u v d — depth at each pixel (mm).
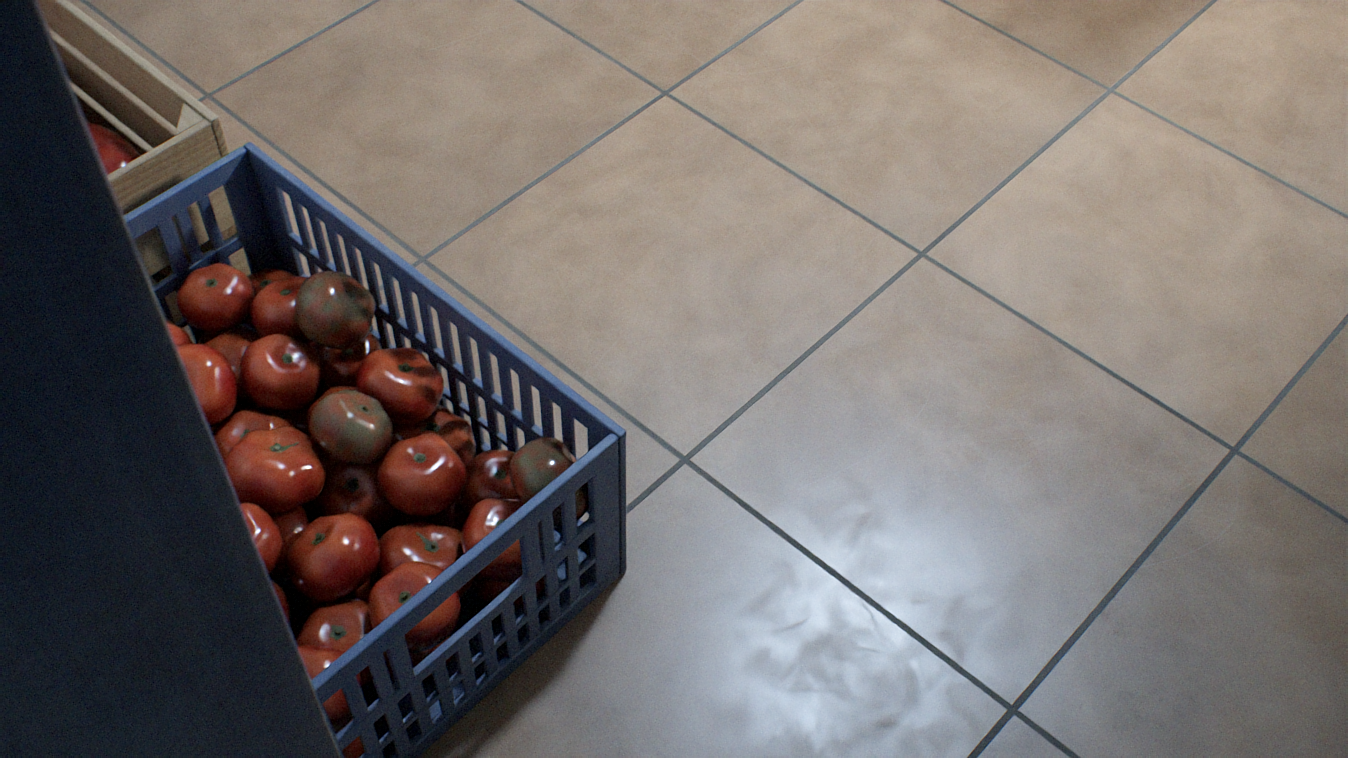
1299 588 1123
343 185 1375
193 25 1518
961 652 1082
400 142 1414
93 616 397
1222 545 1146
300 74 1473
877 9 1563
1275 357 1270
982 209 1376
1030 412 1225
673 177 1393
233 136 1413
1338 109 1479
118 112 1300
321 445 1031
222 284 1137
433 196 1368
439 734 1024
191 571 420
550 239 1337
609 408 1216
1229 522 1160
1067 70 1507
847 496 1167
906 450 1197
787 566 1124
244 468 1005
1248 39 1547
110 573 392
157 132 1258
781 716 1046
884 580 1119
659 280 1309
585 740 1031
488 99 1456
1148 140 1442
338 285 1088
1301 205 1390
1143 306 1303
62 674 401
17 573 364
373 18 1533
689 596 1106
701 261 1324
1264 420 1226
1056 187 1397
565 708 1045
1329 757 1036
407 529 1030
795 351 1260
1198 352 1271
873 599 1108
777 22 1545
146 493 384
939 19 1555
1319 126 1462
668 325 1275
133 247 331
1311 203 1392
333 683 857
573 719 1040
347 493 1056
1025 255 1339
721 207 1369
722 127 1439
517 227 1346
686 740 1032
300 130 1421
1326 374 1259
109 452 364
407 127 1428
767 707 1050
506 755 1022
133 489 379
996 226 1362
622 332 1269
